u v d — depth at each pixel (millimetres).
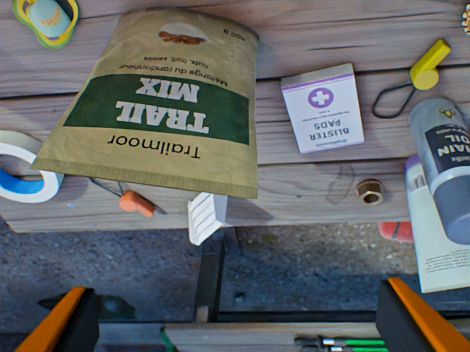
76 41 454
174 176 296
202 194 607
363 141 506
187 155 309
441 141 431
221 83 354
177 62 355
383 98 483
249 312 1863
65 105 516
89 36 449
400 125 509
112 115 319
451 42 431
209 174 302
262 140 538
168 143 313
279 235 2005
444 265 448
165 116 324
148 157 304
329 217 638
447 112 456
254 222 657
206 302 1794
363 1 407
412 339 84
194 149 313
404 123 507
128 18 411
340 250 2059
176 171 299
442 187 403
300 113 482
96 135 309
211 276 1876
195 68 354
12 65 480
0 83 499
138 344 2954
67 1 424
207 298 1806
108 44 383
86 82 347
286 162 564
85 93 335
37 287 2484
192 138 318
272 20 426
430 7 408
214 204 568
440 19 415
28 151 541
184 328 1459
